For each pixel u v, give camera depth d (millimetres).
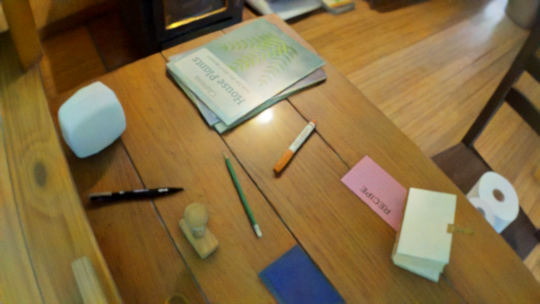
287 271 480
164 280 466
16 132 485
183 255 491
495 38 2434
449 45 2253
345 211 558
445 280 498
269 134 637
